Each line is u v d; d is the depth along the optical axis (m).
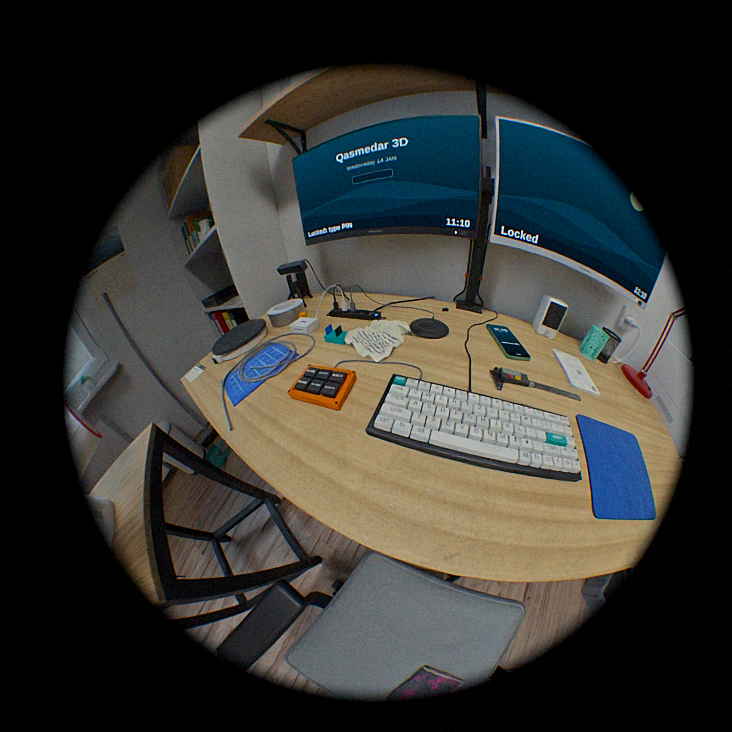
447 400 0.241
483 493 0.156
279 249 0.616
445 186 0.236
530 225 0.213
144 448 0.167
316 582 0.458
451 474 0.178
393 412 0.220
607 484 0.100
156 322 0.543
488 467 0.170
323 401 0.246
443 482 0.173
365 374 0.308
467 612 0.158
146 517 0.083
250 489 0.541
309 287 0.770
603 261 0.149
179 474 0.739
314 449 0.212
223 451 0.929
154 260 0.386
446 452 0.183
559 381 0.260
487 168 0.196
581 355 0.320
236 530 0.579
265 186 0.384
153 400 0.601
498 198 0.207
